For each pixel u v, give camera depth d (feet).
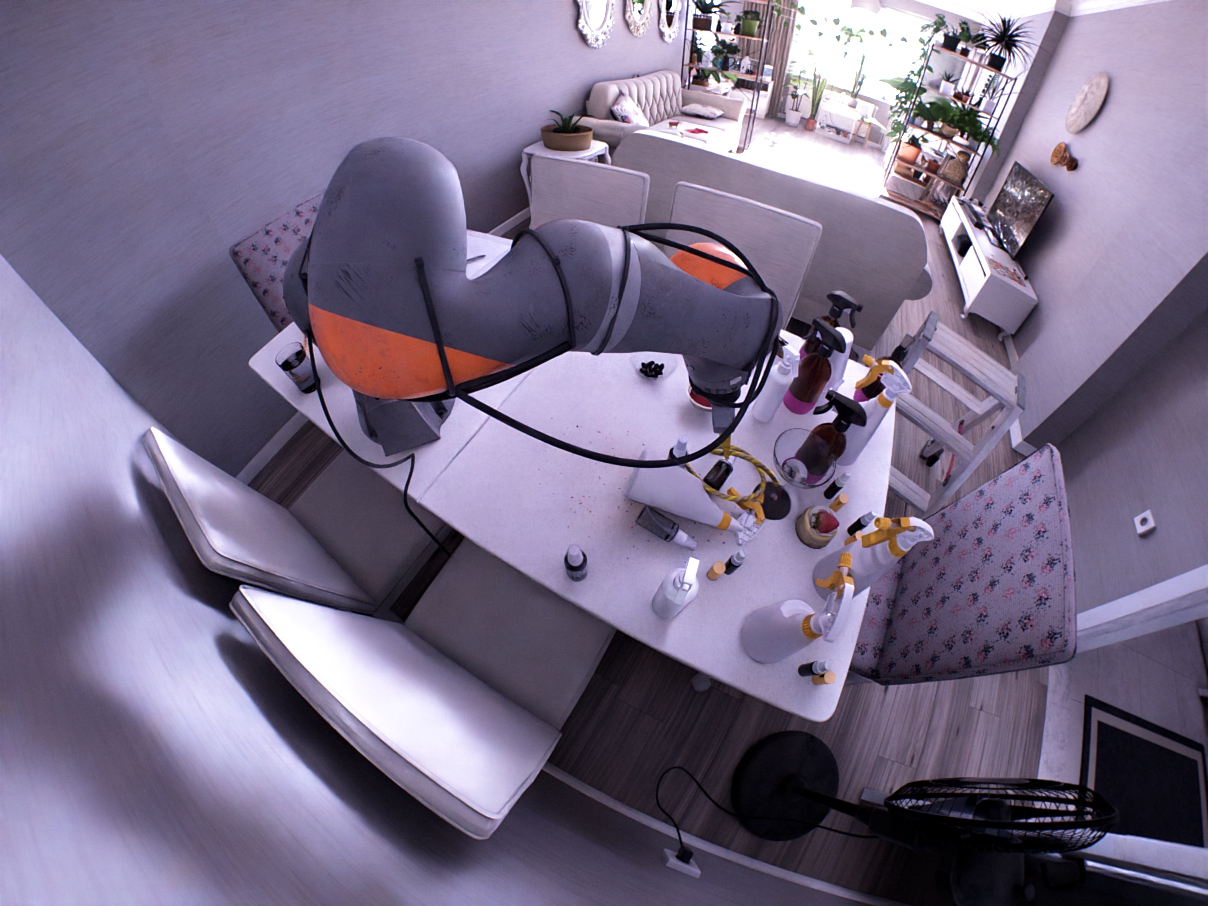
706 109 11.625
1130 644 3.169
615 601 2.156
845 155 15.305
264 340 4.807
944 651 2.016
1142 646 3.085
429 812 1.353
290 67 3.524
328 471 3.732
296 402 3.005
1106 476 3.580
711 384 1.858
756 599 2.137
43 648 0.476
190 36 2.279
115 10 1.511
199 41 2.395
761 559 2.276
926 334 3.491
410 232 0.848
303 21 3.249
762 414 2.803
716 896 1.676
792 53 16.142
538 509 2.485
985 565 2.063
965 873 0.895
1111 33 3.215
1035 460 1.998
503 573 3.181
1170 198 2.346
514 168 8.555
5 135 1.154
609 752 3.507
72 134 1.640
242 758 0.844
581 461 2.685
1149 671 2.825
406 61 4.916
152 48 2.026
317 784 1.023
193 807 0.525
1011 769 2.715
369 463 2.085
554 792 2.686
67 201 1.869
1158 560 2.309
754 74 11.561
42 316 1.818
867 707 3.565
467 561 3.247
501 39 6.128
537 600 3.054
